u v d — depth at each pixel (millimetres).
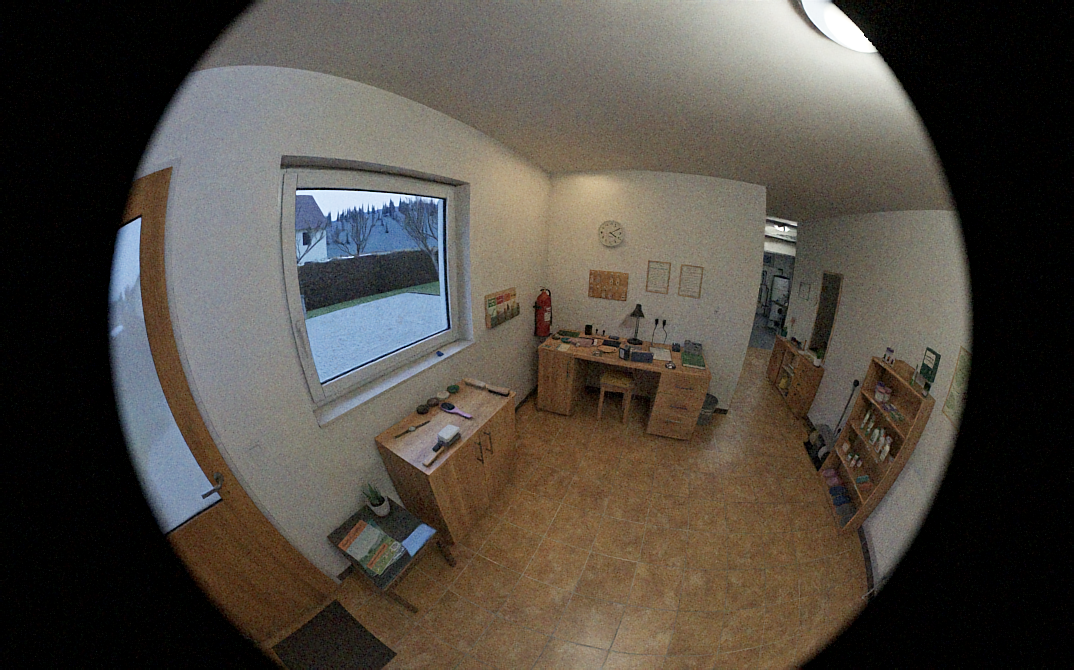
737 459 1814
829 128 482
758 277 2045
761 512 1197
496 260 2009
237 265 472
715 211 2078
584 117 1289
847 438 1078
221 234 382
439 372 1587
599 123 1353
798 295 2694
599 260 2710
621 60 684
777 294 6363
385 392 1178
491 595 920
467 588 945
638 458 2033
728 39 357
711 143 1293
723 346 2370
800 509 1042
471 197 1603
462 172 1469
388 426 1226
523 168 2130
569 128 1472
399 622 615
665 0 289
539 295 2735
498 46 631
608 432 2403
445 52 624
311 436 797
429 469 983
